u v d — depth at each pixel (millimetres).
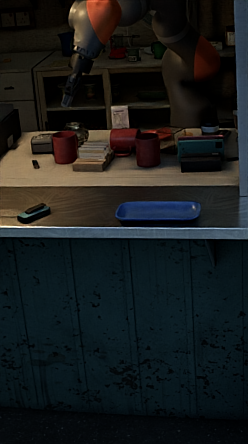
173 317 2624
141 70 4321
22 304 2717
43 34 4834
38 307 2709
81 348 2740
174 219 2140
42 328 2742
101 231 2182
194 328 2626
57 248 2598
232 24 4592
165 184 2443
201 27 4634
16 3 4782
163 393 2760
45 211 2283
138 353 2710
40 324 2737
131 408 2815
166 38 2911
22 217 2243
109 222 2204
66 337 2739
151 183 2460
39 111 4512
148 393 2773
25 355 2799
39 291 2681
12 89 4487
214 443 2642
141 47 4727
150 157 2584
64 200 2385
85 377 2790
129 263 2565
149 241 2524
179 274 2553
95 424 2792
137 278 2588
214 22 4607
